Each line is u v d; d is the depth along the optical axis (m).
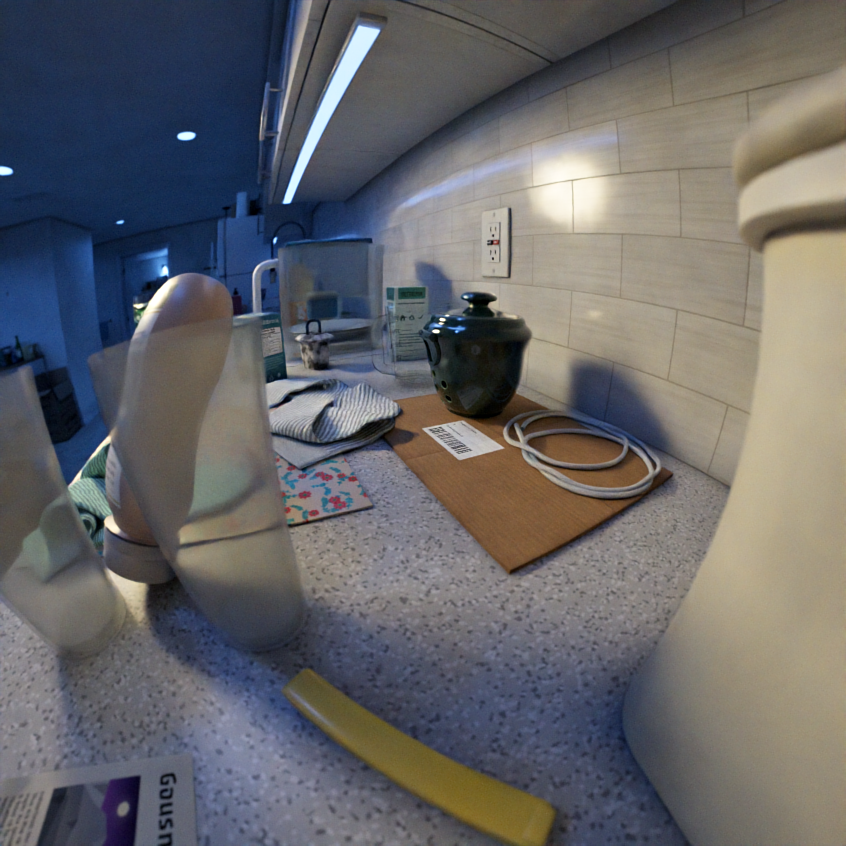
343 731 0.085
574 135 0.310
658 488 0.261
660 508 0.235
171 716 0.085
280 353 0.531
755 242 0.051
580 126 0.296
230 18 0.606
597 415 0.406
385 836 0.059
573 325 0.414
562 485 0.263
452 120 0.510
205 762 0.071
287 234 1.915
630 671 0.116
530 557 0.197
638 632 0.137
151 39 0.567
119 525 0.131
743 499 0.058
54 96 0.594
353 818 0.064
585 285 0.380
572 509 0.239
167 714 0.085
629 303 0.329
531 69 0.304
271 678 0.118
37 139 0.769
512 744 0.093
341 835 0.057
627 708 0.091
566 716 0.102
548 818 0.053
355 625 0.155
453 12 0.202
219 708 0.096
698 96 0.163
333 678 0.124
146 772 0.059
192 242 3.968
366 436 0.352
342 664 0.132
